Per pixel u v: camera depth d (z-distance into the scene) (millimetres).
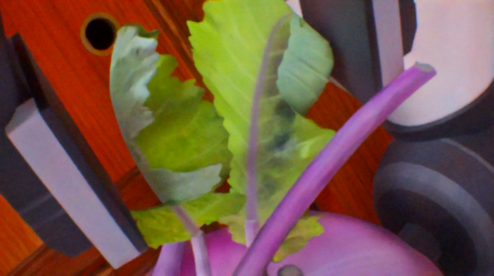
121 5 414
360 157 408
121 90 94
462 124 193
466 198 187
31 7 381
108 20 410
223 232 159
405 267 130
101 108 406
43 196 84
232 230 130
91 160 89
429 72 89
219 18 109
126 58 91
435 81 183
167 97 105
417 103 191
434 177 192
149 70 91
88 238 93
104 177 95
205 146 112
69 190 80
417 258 136
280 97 112
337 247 137
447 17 167
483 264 195
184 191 104
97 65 405
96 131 404
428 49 173
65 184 79
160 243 110
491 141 193
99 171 92
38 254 366
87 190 82
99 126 405
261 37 107
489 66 190
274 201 120
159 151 107
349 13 94
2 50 62
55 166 77
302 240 125
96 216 86
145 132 104
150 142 105
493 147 191
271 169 117
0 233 368
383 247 138
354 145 92
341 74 112
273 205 120
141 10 421
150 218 108
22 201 82
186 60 404
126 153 414
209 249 150
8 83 65
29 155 74
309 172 95
